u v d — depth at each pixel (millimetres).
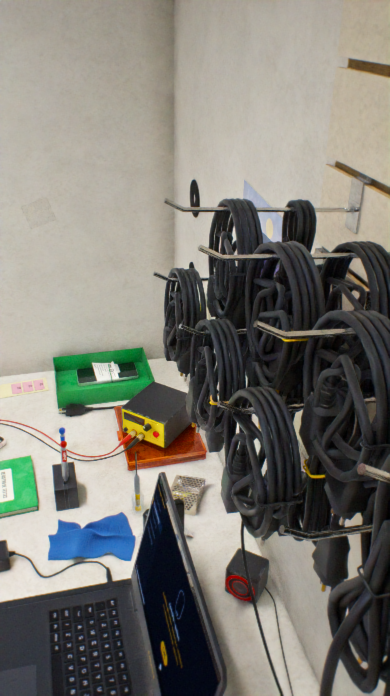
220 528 1201
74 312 1640
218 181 1161
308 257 473
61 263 1566
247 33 927
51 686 900
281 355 471
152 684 901
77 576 1096
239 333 588
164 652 863
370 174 594
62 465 1206
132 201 1534
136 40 1362
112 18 1330
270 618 1026
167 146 1490
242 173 1020
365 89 586
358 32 588
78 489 1291
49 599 1032
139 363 1738
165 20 1357
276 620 1023
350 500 409
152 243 1601
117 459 1377
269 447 444
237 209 583
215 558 1136
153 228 1582
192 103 1284
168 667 841
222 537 1181
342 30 616
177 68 1377
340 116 639
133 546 1154
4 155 1409
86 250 1566
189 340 673
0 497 1246
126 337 1715
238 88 994
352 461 401
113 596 1040
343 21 613
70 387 1625
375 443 351
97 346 1706
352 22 596
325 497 526
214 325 580
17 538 1171
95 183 1490
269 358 520
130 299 1662
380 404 344
